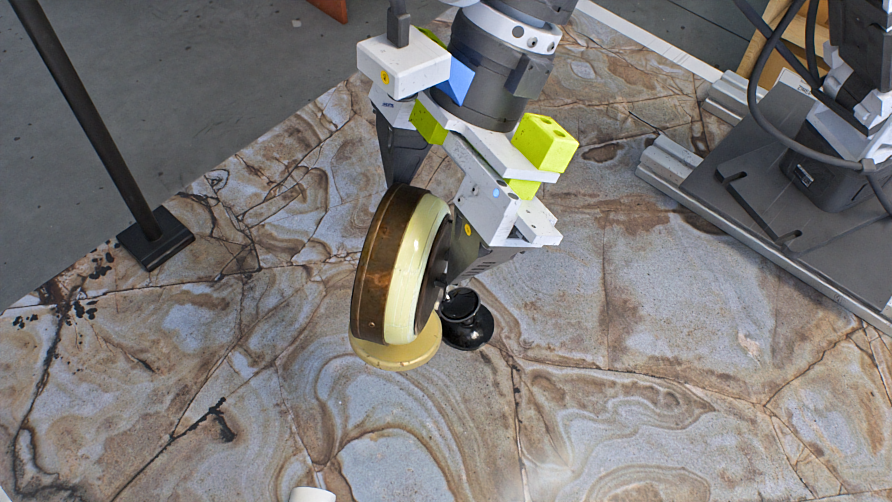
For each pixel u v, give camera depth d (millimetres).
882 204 697
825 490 624
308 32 2169
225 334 701
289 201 797
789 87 850
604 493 620
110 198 1793
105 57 2090
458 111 401
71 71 562
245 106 1985
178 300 722
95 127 609
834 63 629
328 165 829
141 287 730
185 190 804
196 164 1861
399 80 344
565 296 733
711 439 649
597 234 778
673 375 684
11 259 1684
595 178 824
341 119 871
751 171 760
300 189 807
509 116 407
